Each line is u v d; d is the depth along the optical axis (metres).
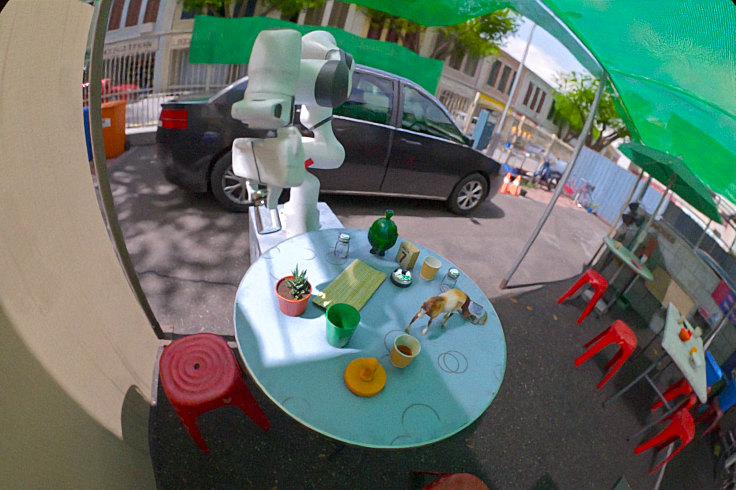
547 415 1.221
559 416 1.214
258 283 0.685
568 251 3.556
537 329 1.882
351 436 0.421
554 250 3.396
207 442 0.799
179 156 1.758
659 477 0.603
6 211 0.159
